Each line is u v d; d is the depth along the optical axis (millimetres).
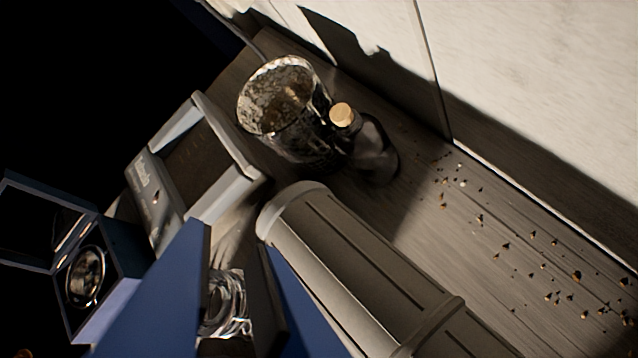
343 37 297
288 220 230
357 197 330
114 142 1985
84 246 380
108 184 1877
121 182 1828
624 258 219
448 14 159
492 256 266
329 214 229
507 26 135
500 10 131
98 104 2225
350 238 215
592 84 124
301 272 217
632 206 166
